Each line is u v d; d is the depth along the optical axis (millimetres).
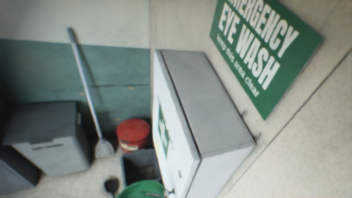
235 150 416
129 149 1960
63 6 1140
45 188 1682
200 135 409
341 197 288
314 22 286
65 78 1475
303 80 318
